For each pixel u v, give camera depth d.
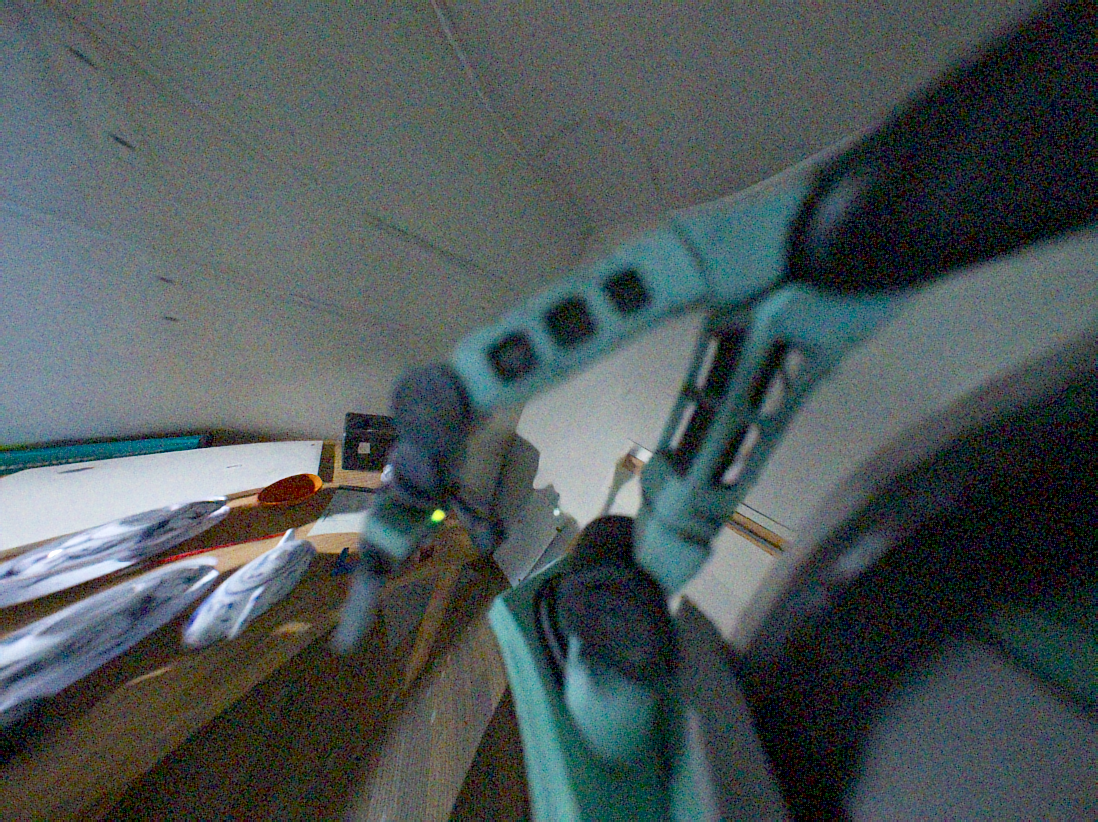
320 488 0.594
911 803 0.152
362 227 0.714
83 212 0.526
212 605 0.365
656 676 0.160
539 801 0.173
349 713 0.715
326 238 0.667
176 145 0.539
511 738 0.755
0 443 0.585
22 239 0.520
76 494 0.521
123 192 0.532
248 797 0.652
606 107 0.694
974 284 0.518
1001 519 0.143
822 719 0.170
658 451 0.226
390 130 0.677
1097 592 0.136
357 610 0.153
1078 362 0.145
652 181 0.870
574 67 0.654
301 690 0.730
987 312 0.506
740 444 0.160
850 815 0.169
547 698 0.180
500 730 0.757
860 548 0.159
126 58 0.517
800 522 0.571
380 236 0.762
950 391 0.502
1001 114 0.103
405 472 0.168
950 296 0.524
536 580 0.283
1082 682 0.131
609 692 0.170
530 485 1.470
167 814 0.646
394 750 0.694
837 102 0.617
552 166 0.995
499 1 0.639
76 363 0.571
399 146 0.698
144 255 0.553
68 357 0.566
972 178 0.107
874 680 0.159
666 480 0.183
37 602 0.418
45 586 0.426
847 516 0.161
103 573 0.432
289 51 0.578
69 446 0.580
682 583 0.163
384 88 0.655
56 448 0.574
